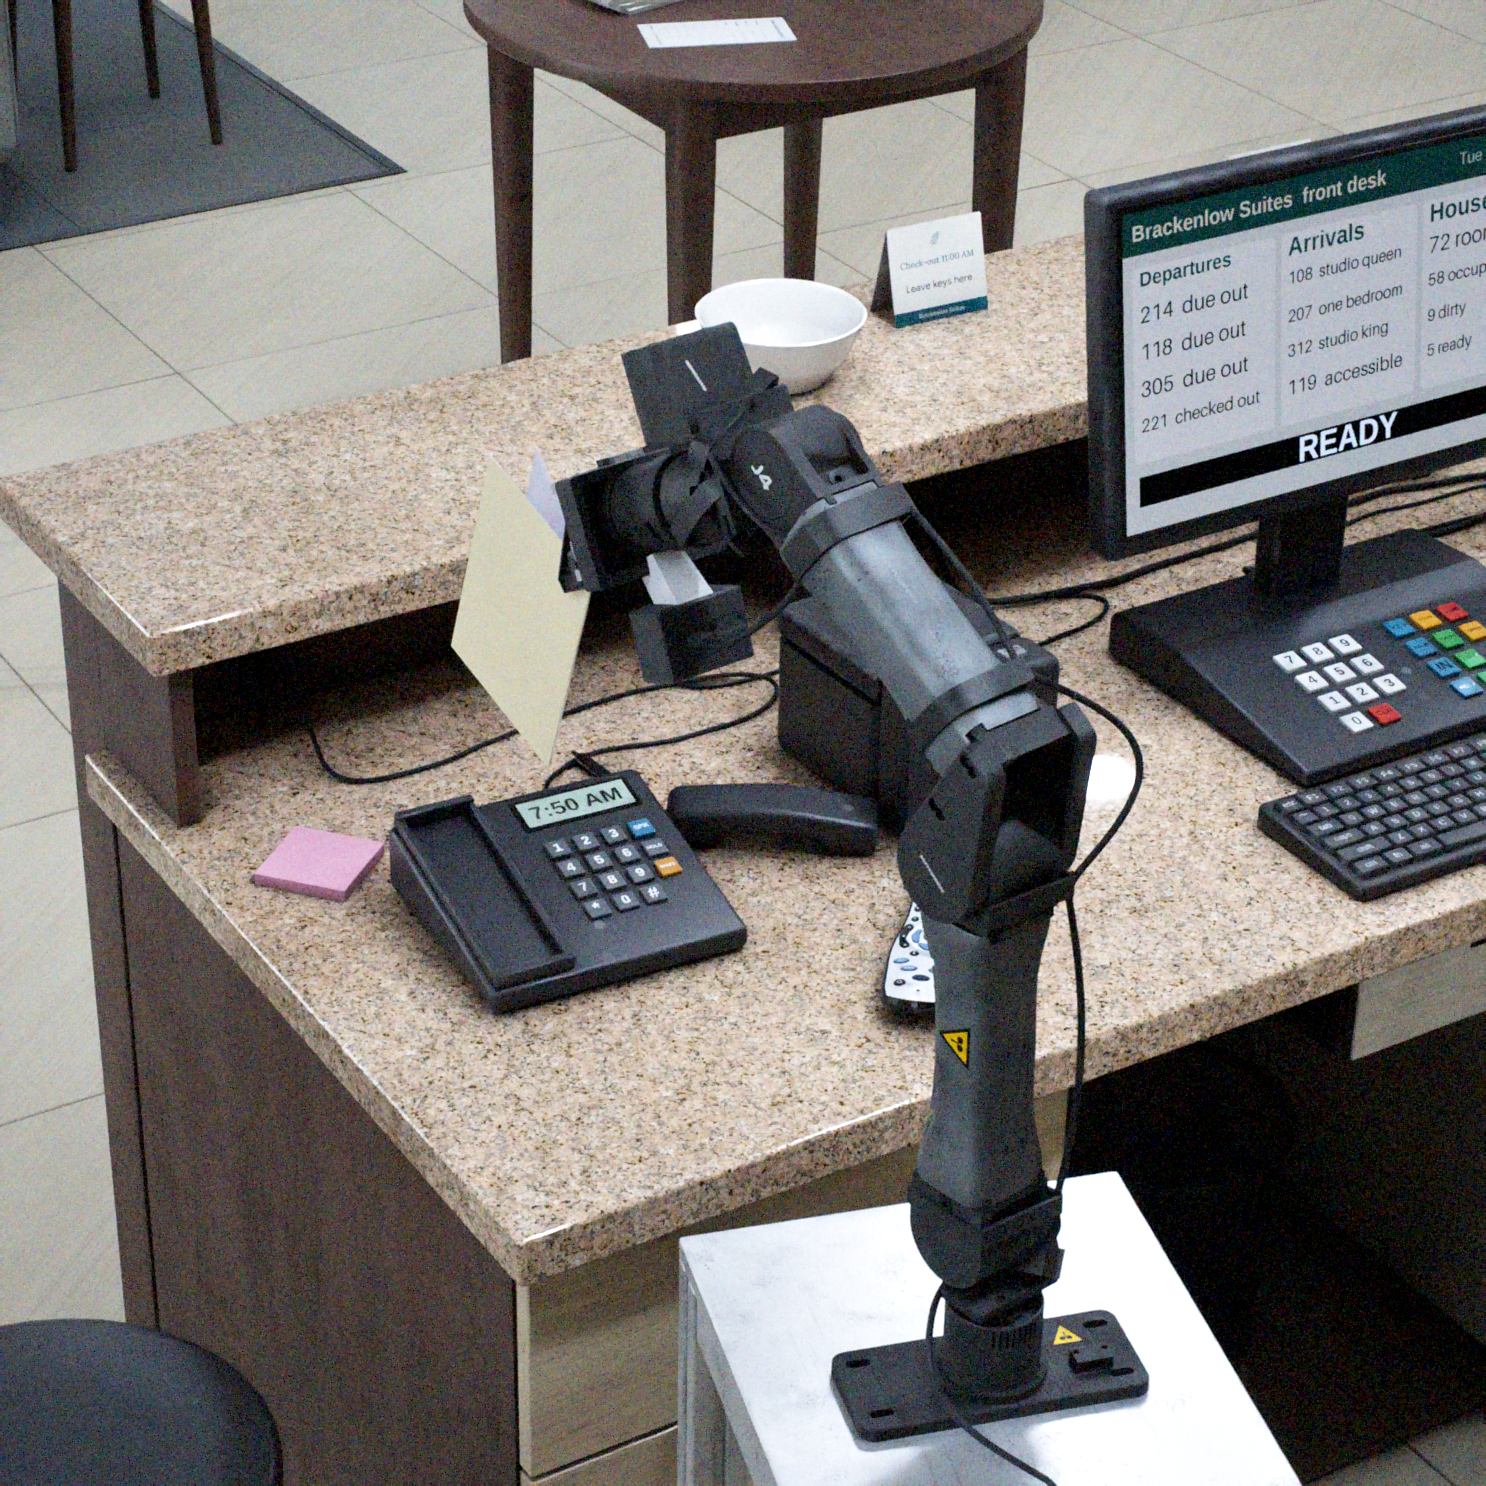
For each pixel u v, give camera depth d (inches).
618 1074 98.30
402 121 266.76
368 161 259.27
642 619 84.86
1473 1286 136.88
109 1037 121.56
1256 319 112.88
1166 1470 83.24
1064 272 130.44
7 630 194.91
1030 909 78.92
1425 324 116.82
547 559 89.68
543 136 264.44
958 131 266.67
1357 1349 143.03
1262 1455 83.75
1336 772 112.71
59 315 233.41
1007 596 123.50
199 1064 113.64
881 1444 83.89
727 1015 100.91
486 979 100.62
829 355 119.07
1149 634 117.65
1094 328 110.34
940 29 196.08
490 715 115.89
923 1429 84.14
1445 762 112.32
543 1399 96.44
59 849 175.03
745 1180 95.14
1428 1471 136.70
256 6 290.00
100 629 111.10
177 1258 121.24
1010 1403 84.65
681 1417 93.18
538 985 100.68
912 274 125.44
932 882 78.52
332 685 117.44
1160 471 112.75
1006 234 205.79
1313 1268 147.56
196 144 261.78
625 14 197.52
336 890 105.70
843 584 78.68
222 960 109.00
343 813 110.33
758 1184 95.48
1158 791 112.27
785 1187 96.10
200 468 114.72
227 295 236.78
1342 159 112.72
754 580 124.62
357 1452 109.80
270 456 115.59
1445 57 283.41
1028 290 128.88
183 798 108.95
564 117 268.12
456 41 283.08
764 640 120.73
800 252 224.94
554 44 192.85
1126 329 110.21
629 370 82.26
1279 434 114.93
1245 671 115.96
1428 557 122.77
